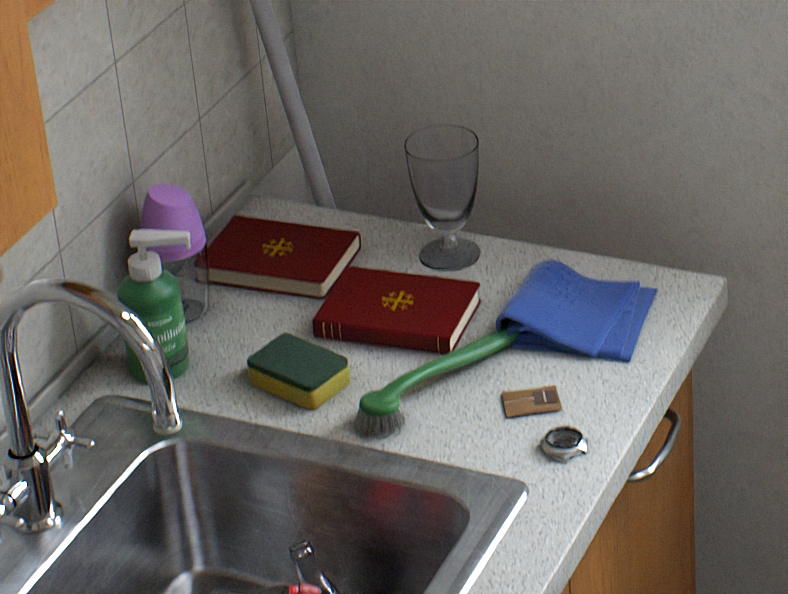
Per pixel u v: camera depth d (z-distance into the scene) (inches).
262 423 95.79
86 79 96.83
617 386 97.20
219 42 107.16
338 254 105.19
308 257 105.06
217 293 104.45
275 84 113.08
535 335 99.81
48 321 96.76
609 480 91.82
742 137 107.69
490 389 97.32
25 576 87.70
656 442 102.91
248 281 104.64
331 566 95.09
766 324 112.20
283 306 103.35
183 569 97.10
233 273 104.69
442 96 112.79
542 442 93.56
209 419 95.90
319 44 114.00
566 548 88.18
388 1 111.30
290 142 115.51
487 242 107.43
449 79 112.16
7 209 69.64
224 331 101.78
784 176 107.86
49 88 94.29
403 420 94.99
